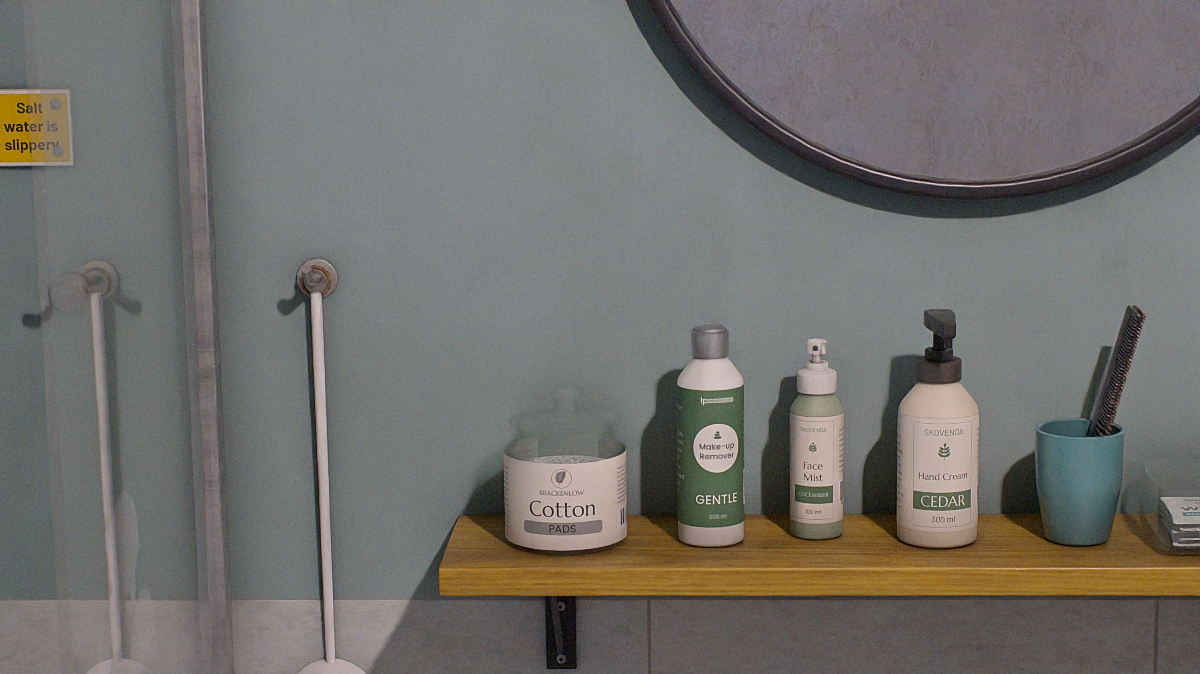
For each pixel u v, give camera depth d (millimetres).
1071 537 1873
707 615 2003
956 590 1833
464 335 1968
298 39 1928
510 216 1948
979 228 1933
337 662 2018
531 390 1974
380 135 1940
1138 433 1959
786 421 1969
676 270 1950
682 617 2005
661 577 1841
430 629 2016
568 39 1919
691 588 1842
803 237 1940
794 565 1841
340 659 2023
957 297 1944
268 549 2009
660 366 1965
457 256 1956
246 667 2029
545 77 1925
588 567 1844
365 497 1997
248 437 1992
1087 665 1997
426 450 1987
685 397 1873
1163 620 1987
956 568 1830
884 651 2002
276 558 2010
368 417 1984
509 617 2011
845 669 2007
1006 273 1939
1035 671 2000
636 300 1956
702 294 1953
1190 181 1918
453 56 1925
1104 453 1854
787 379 1963
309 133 1942
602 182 1939
